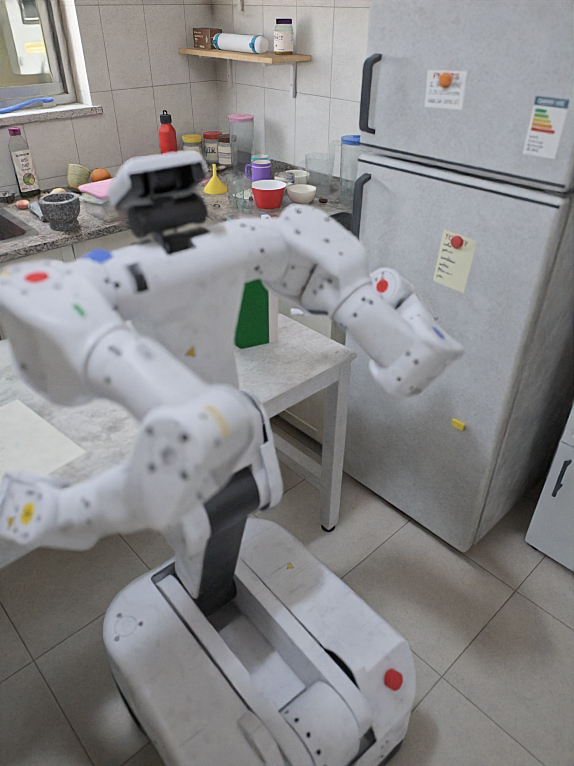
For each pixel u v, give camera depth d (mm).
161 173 799
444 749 1395
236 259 884
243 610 1403
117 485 677
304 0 2157
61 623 1670
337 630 1247
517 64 1143
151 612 1281
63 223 1940
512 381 1445
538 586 1781
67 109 2286
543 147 1167
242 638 1352
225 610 1465
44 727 1433
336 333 1945
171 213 819
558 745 1403
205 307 875
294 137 2466
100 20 2243
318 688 1155
